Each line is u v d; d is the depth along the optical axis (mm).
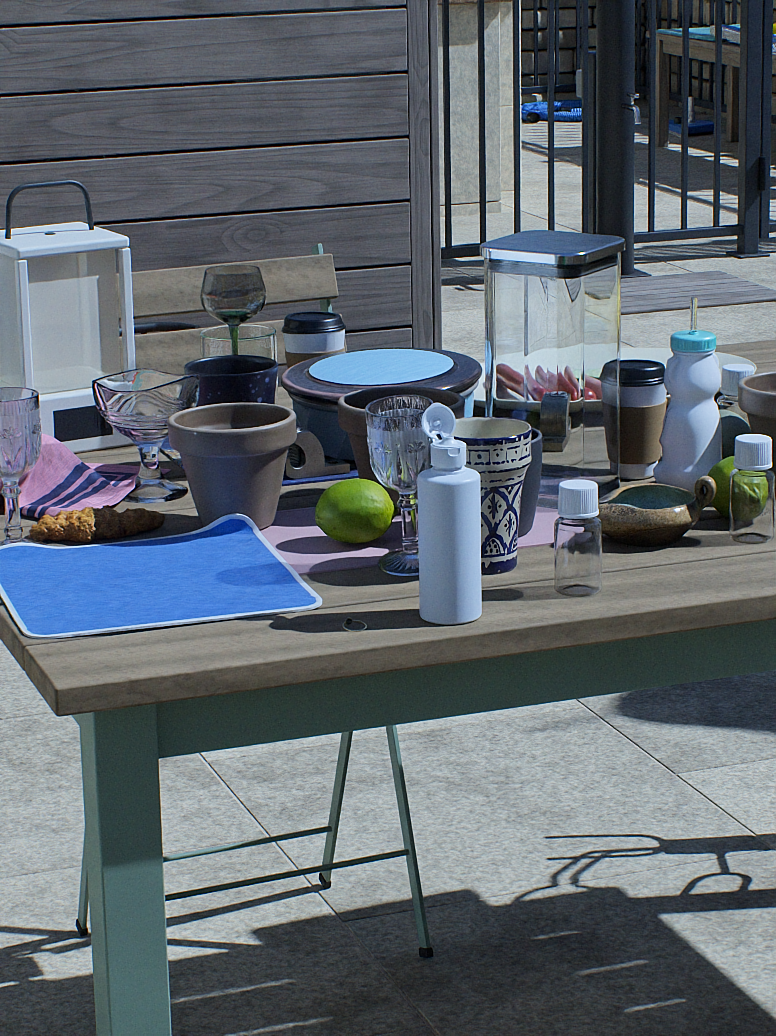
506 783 3745
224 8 5016
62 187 4993
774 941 3214
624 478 2469
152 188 5054
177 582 2168
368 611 2089
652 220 7764
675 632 2096
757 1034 2974
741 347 3041
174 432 2285
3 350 2626
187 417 2341
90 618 2077
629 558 2218
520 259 2315
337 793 3310
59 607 2107
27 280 2538
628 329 6859
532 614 2073
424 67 5185
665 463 2399
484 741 3912
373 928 3275
